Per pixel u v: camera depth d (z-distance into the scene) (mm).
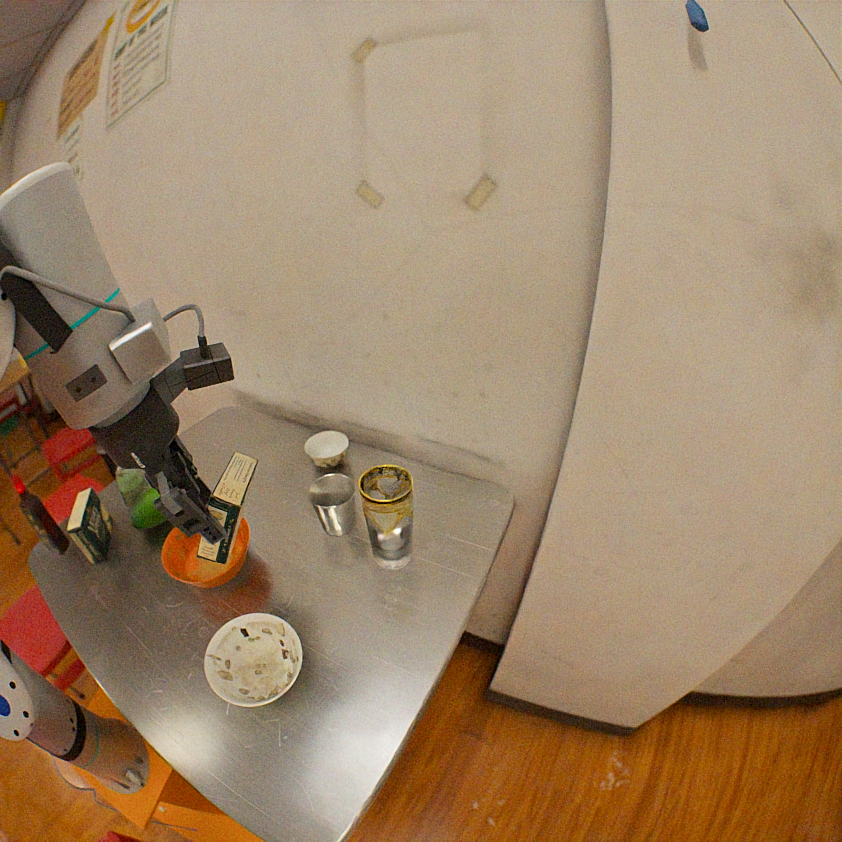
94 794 222
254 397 938
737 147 209
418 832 611
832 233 189
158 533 575
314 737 330
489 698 939
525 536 761
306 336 750
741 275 266
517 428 641
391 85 433
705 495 387
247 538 515
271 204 624
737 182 227
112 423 249
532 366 574
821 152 150
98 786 250
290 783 279
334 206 576
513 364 586
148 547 547
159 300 940
